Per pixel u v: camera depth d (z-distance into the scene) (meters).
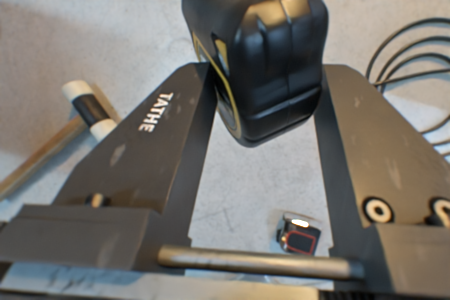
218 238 0.350
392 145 0.066
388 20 0.268
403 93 0.280
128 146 0.068
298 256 0.053
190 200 0.076
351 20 0.273
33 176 0.372
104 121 0.309
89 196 0.052
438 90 0.275
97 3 0.308
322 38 0.071
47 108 0.346
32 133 0.358
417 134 0.068
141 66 0.316
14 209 0.389
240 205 0.335
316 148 0.306
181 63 0.308
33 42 0.330
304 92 0.084
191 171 0.076
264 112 0.080
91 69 0.326
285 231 0.305
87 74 0.328
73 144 0.352
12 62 0.340
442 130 0.282
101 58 0.321
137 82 0.321
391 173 0.060
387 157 0.063
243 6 0.061
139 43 0.310
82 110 0.302
